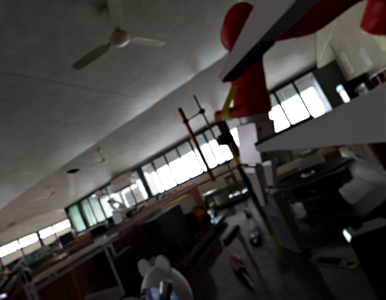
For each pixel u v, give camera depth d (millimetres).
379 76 2863
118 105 4569
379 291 267
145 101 5002
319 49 5495
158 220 649
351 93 3657
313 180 538
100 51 2368
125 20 2583
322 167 634
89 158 6863
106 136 5972
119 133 6092
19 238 13923
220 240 703
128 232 4311
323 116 91
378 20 452
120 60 3229
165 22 2918
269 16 95
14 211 8852
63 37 2412
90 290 4141
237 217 865
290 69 6300
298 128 101
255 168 434
